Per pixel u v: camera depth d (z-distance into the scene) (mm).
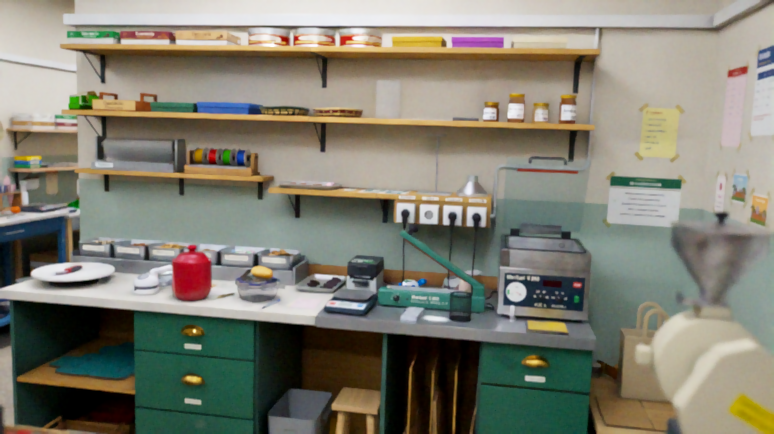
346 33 2752
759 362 1155
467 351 3034
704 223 1386
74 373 2824
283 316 2481
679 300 1412
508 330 2347
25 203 5201
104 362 2968
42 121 5531
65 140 5836
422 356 2947
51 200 5697
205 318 2577
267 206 3139
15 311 2763
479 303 2559
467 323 2418
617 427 2330
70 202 5484
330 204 3083
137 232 3276
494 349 2388
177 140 3065
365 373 3135
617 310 2906
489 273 2988
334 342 3145
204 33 2861
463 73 2906
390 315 2491
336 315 2466
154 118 3189
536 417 2389
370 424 2660
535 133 2882
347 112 2803
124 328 3336
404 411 3119
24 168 5153
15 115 5136
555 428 2381
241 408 2594
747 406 1167
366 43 2742
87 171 3113
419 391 2899
